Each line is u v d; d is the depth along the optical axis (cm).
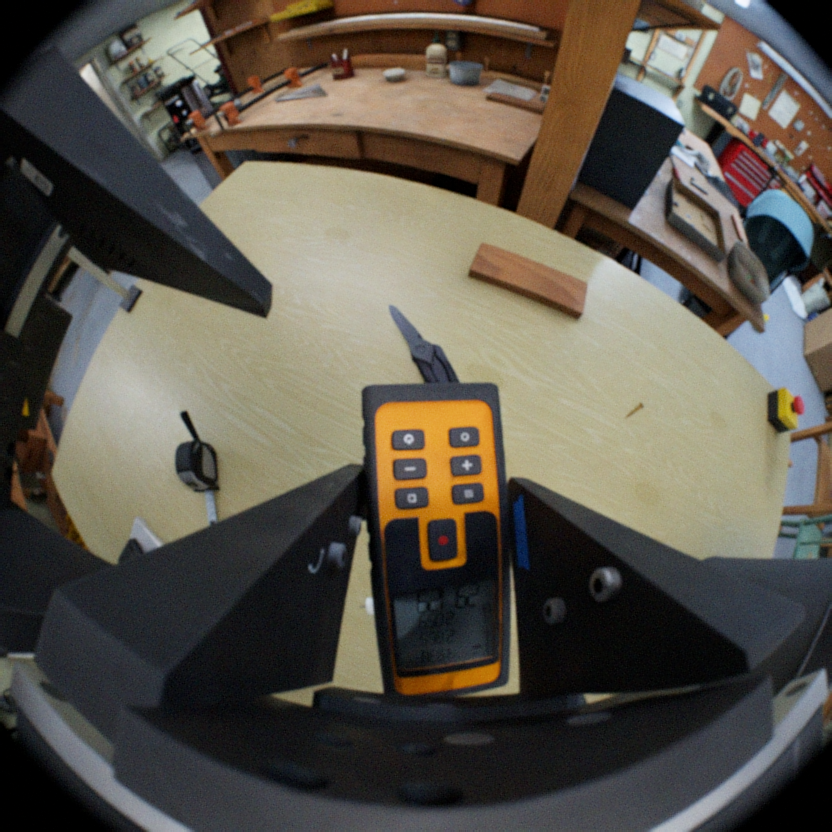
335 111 61.2
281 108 66.2
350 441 36.6
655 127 29.6
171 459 36.3
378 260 43.5
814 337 113.8
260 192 50.6
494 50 59.8
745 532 30.3
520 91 64.1
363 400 9.6
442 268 42.8
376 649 29.8
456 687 7.7
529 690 5.3
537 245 44.0
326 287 42.5
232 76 89.7
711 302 54.4
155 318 43.2
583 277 42.3
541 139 41.1
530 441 36.1
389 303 41.4
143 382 39.8
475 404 9.9
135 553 30.1
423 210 46.4
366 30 61.5
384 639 7.9
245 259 6.1
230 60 76.6
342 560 6.1
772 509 30.6
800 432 80.8
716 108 99.2
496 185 64.5
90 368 41.5
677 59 89.1
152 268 5.5
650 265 141.3
